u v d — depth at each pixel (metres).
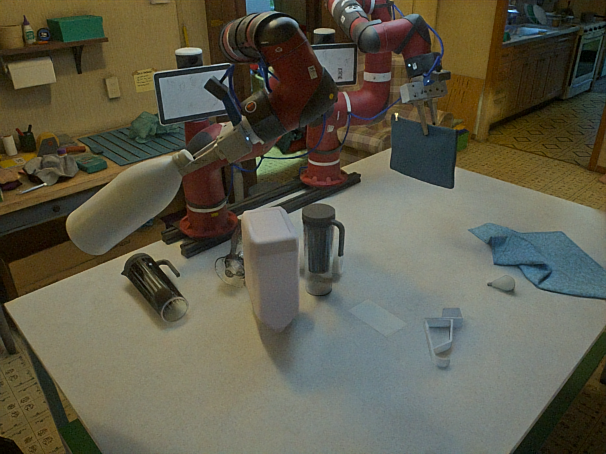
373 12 1.783
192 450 1.025
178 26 3.065
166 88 1.495
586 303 1.435
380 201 2.049
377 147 3.114
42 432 1.963
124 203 0.994
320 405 1.125
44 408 2.069
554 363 1.227
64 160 2.343
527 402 1.121
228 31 1.164
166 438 1.052
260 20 0.918
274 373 1.214
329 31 1.842
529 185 3.995
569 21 6.200
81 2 2.640
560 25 5.613
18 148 2.678
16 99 2.588
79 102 2.816
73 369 1.232
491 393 1.147
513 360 1.239
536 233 1.790
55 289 1.534
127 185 0.987
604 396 2.081
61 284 1.557
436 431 1.058
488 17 4.459
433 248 1.718
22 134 2.593
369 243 1.753
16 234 2.557
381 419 1.088
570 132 5.164
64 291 1.524
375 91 1.902
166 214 3.486
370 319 1.386
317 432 1.061
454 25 4.726
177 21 3.049
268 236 1.206
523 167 4.331
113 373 1.219
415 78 1.481
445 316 1.387
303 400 1.139
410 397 1.141
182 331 1.355
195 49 1.503
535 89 5.550
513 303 1.441
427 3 4.668
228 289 1.523
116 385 1.185
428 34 1.455
